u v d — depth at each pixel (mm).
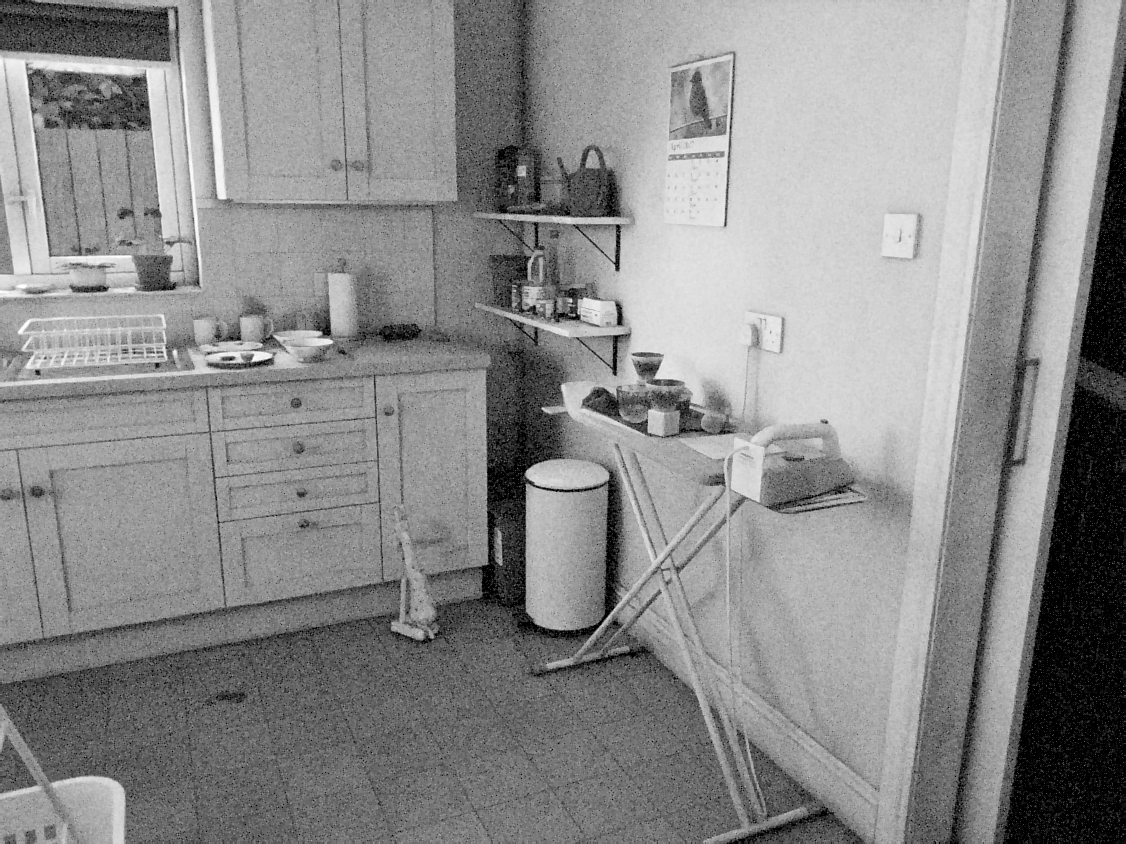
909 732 1907
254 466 2776
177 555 2747
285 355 2927
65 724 2474
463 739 2429
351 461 2903
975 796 1977
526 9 3351
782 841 2058
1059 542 3907
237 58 2739
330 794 2199
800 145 2061
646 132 2663
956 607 1845
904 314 1827
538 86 3319
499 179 3386
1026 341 1756
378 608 3132
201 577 2785
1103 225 4208
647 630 2913
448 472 3064
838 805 2132
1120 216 3937
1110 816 2157
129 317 2891
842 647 2093
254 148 2824
